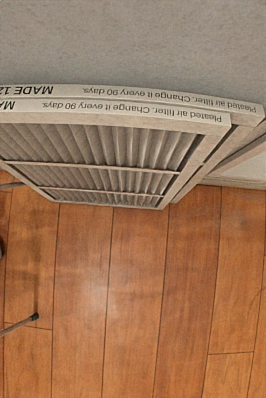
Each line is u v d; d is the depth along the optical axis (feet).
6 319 2.109
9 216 2.242
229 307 2.196
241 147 1.186
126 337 2.132
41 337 2.100
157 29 0.470
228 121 0.725
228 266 2.248
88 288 2.183
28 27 0.468
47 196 2.030
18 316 2.118
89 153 1.130
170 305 2.185
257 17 0.397
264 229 2.306
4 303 2.129
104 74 0.669
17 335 2.092
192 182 1.569
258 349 2.143
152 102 0.726
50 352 2.083
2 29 0.469
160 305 2.183
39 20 0.448
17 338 2.088
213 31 0.456
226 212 2.315
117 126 0.806
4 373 2.030
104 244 2.241
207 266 2.243
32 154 1.122
